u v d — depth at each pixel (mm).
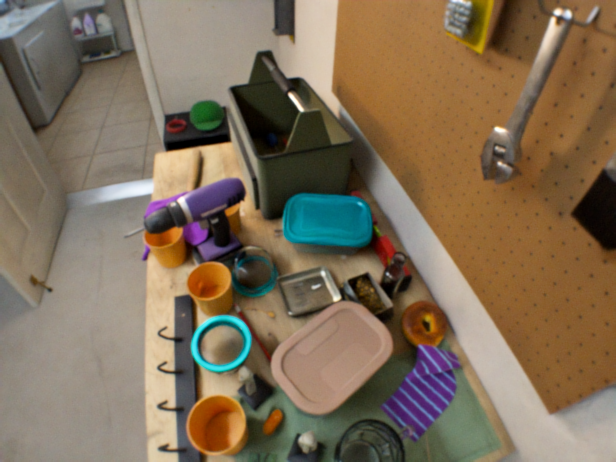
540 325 419
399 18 613
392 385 601
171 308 706
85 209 2153
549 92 348
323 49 1142
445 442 528
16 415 1235
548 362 410
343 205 802
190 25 1618
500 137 371
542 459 455
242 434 465
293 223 769
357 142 1012
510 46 386
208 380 603
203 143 2001
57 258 1860
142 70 1700
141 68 1692
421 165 652
